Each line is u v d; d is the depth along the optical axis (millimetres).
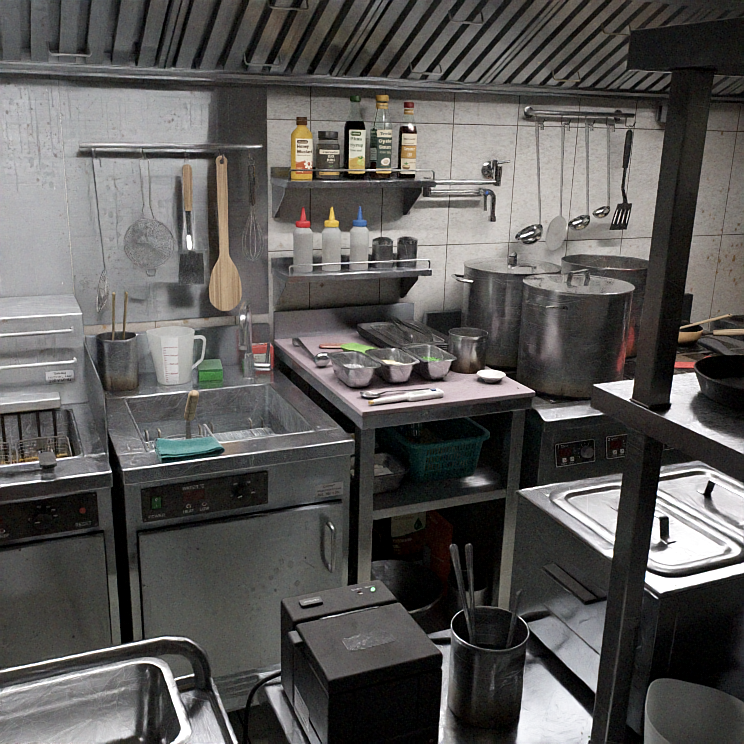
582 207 3096
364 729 1010
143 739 1017
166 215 2515
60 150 2353
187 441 1982
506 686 1091
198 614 2053
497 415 2554
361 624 1081
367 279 2836
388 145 2605
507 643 1074
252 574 2081
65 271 2447
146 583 1975
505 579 2452
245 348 2328
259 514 2055
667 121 854
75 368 2262
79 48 2211
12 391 2215
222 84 2478
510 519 2396
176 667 2069
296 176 2524
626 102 3046
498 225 2978
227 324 2687
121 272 2510
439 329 2945
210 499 1999
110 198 2440
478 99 2813
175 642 1092
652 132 3127
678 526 1184
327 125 2635
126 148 2420
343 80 2511
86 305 2496
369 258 2806
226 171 2474
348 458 2121
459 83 2656
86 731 997
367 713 1005
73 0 1963
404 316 2896
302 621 1090
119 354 2370
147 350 2560
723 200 3352
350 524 2921
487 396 2219
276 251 2684
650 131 3122
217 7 2100
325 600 1133
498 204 2954
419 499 2281
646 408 919
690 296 3359
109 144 2350
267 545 2075
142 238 2507
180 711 930
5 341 2173
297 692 1094
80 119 2351
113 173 2424
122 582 2154
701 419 890
